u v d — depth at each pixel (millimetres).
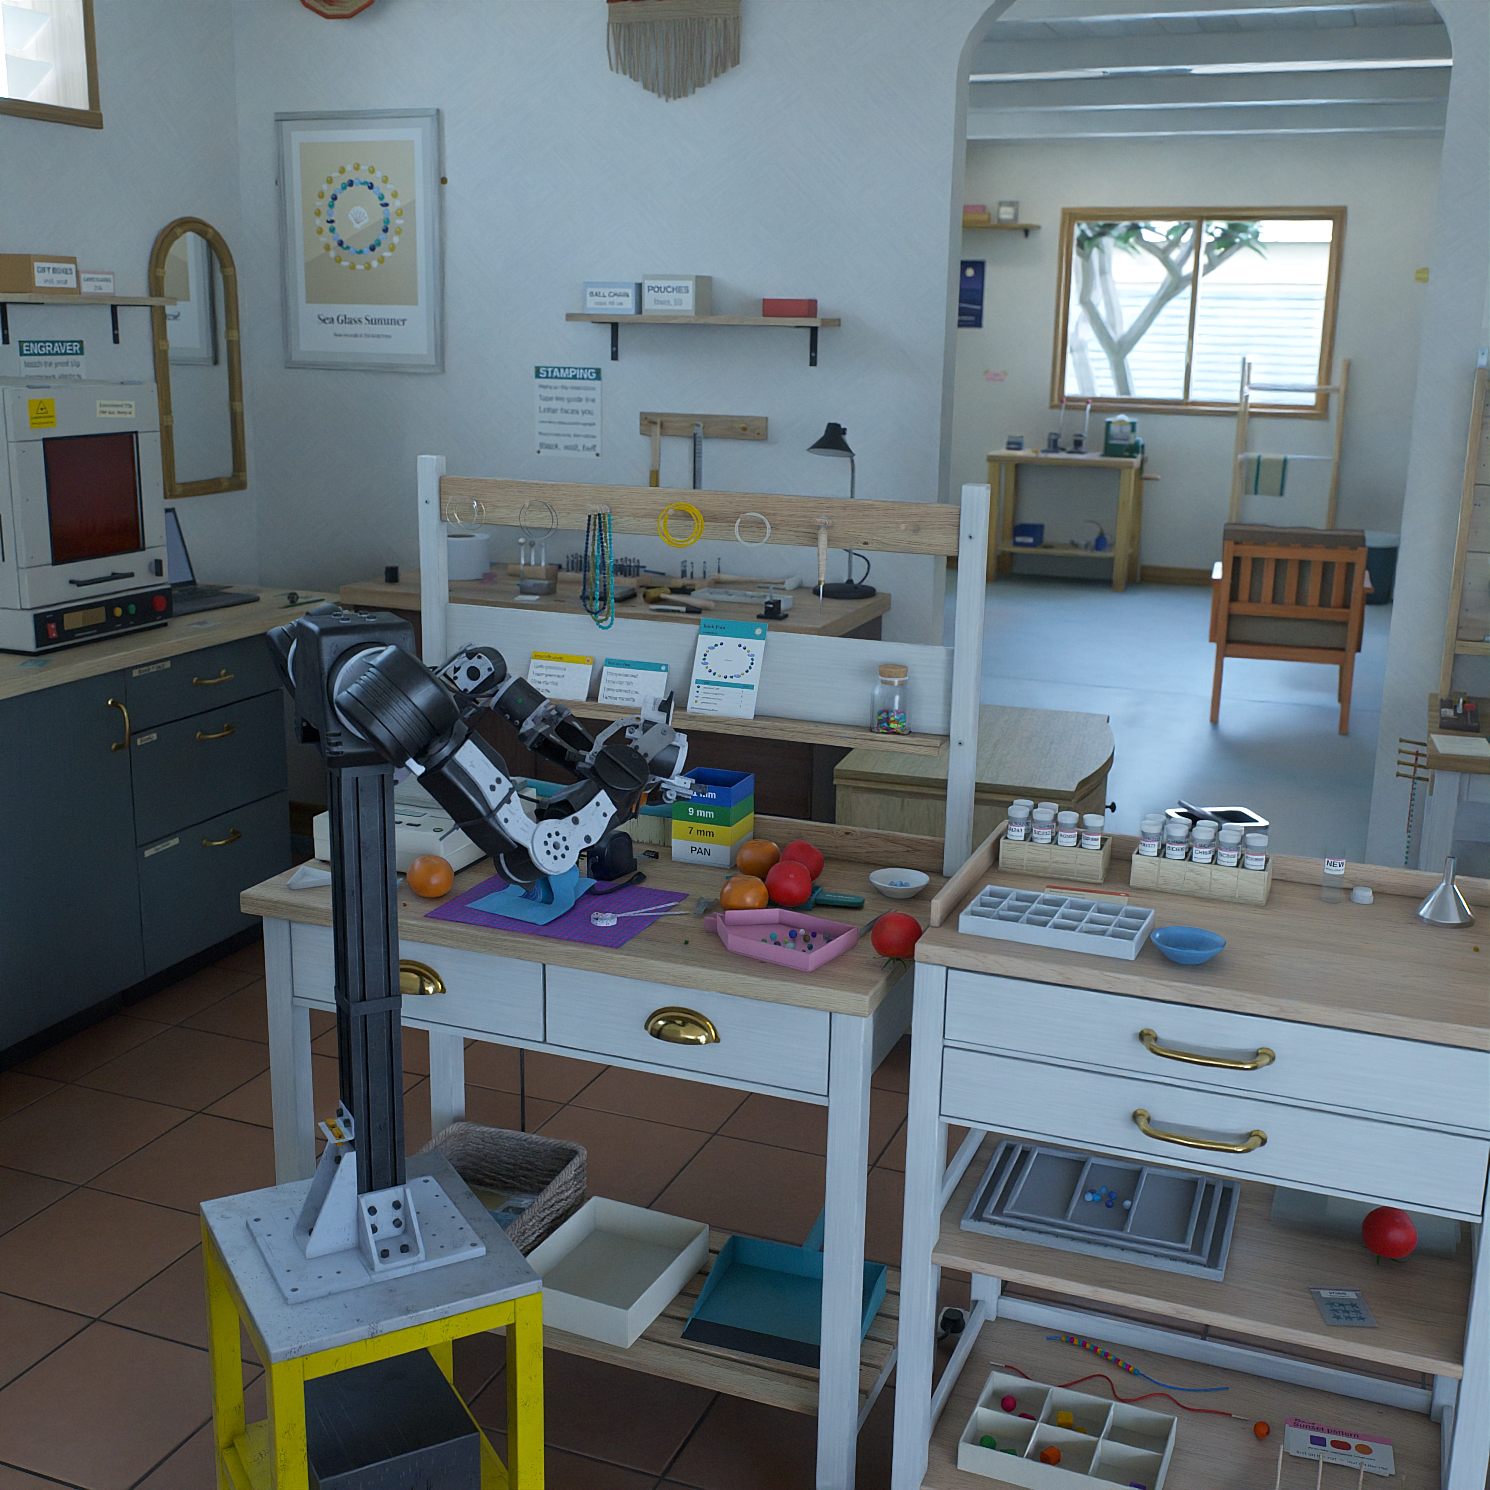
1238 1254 2098
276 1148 2447
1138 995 1922
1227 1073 1905
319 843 2451
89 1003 3741
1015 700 7383
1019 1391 2331
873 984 2053
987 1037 2002
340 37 4653
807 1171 3256
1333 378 10233
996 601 10020
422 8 4546
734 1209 3112
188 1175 3196
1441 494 3884
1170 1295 2006
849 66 4167
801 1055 2104
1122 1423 2281
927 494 4324
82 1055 3700
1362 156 9920
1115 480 10832
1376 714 7249
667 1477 2391
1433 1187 1848
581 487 2543
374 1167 2041
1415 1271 2067
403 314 4748
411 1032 3851
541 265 4578
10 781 3459
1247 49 6656
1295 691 7679
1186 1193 2233
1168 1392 2368
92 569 3749
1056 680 7817
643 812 2569
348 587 4309
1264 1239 2134
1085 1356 2447
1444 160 3739
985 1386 2307
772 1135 3397
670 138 4372
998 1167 2292
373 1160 2039
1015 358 10898
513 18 4458
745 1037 2128
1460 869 4043
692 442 4528
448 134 4596
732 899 2251
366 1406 2128
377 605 4288
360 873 1960
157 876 3905
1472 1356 1870
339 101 4695
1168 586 10733
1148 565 10859
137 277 4522
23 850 3511
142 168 4498
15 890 3502
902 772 3531
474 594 4230
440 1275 2014
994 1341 2479
